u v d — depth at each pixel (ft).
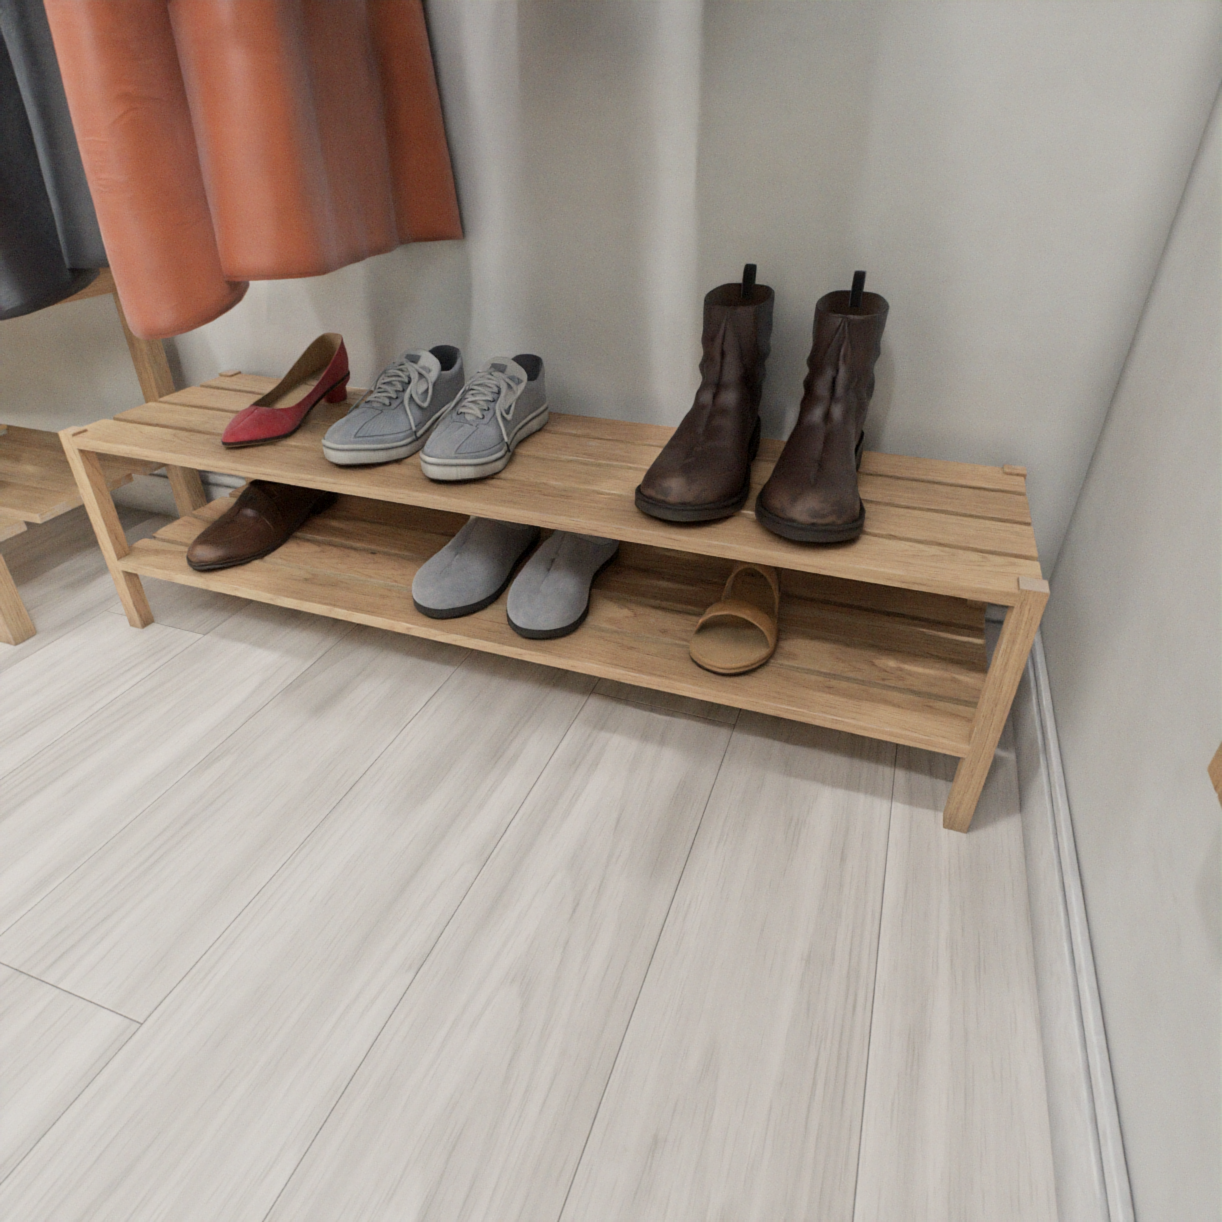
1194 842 1.647
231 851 2.766
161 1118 2.039
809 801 2.970
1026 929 2.512
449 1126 2.024
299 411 3.474
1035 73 2.582
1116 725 2.234
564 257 3.398
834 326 2.727
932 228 2.891
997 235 2.834
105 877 2.672
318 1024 2.247
